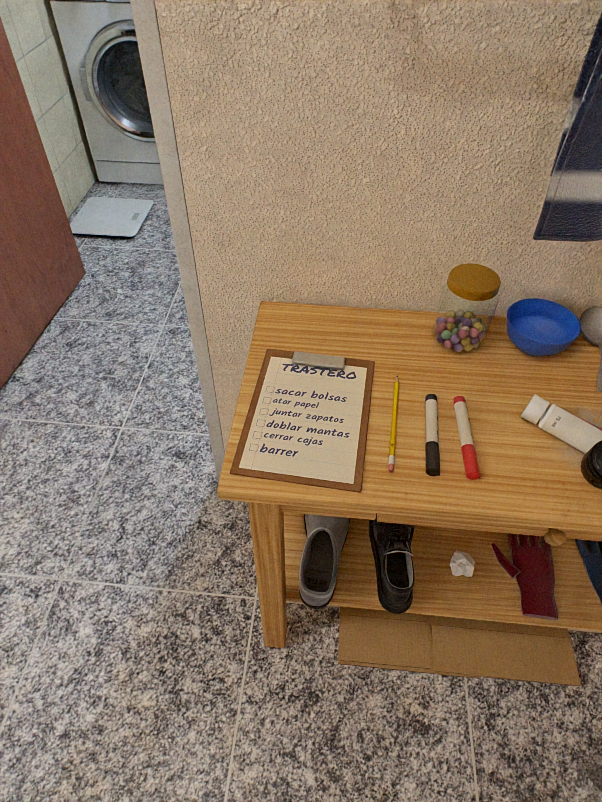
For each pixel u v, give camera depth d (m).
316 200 0.825
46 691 1.135
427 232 0.846
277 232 0.871
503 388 0.813
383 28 0.656
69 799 1.013
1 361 1.683
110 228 2.302
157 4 0.660
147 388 1.715
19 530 1.383
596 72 0.579
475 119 0.720
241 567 1.319
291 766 1.049
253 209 0.846
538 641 1.184
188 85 0.724
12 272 1.682
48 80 2.162
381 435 0.752
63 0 2.077
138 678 1.152
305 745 1.072
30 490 1.462
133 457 1.536
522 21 0.638
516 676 1.137
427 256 0.877
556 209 0.694
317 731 1.088
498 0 0.626
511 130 0.726
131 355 1.816
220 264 0.926
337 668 1.167
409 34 0.658
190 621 1.232
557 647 1.176
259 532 0.821
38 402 1.674
